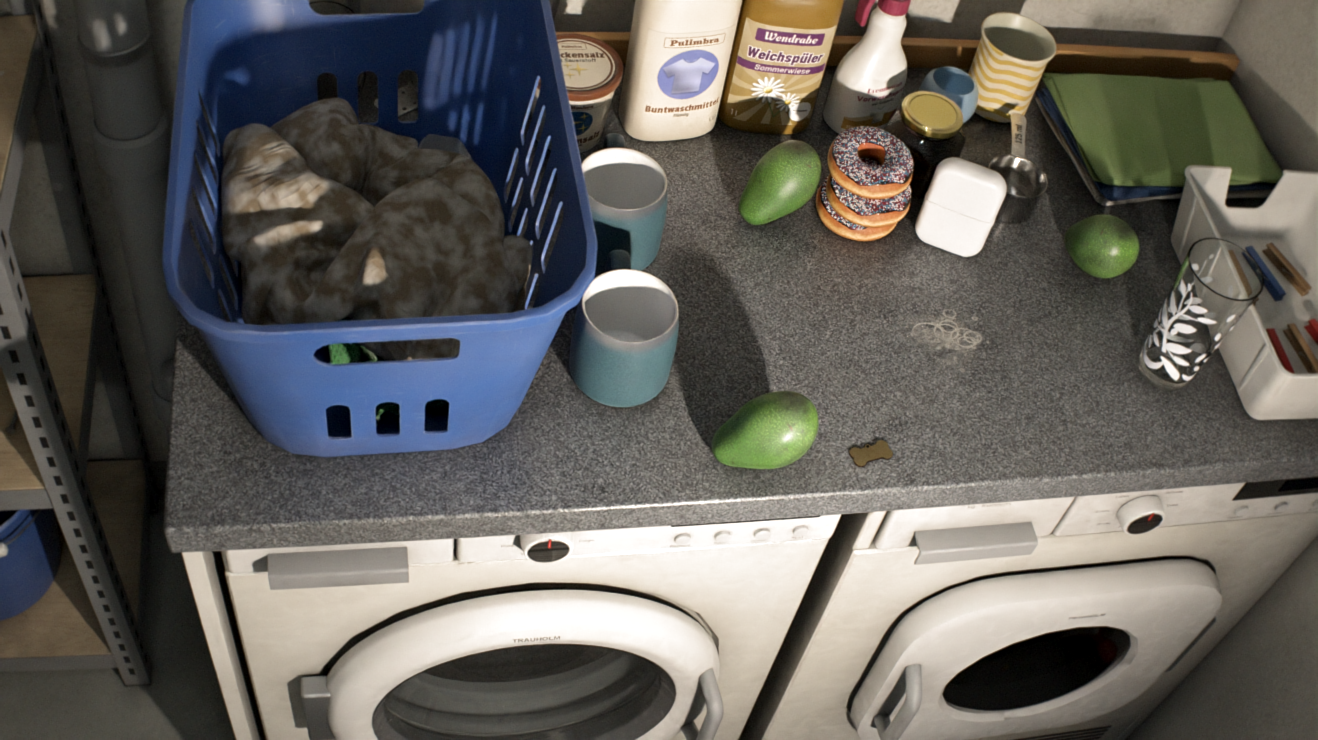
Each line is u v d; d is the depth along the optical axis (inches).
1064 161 61.45
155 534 83.27
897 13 55.80
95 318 67.33
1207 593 61.26
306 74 52.64
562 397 49.53
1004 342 54.10
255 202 46.47
